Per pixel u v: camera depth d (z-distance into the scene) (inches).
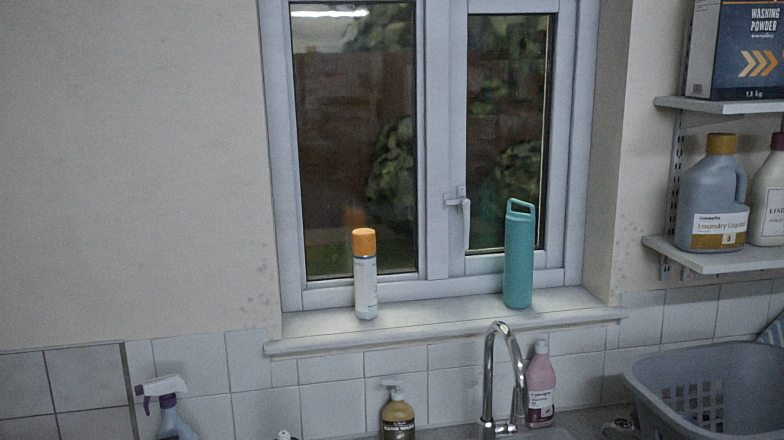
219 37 46.04
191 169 48.22
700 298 59.90
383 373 55.73
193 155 47.97
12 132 45.20
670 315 59.78
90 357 50.41
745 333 62.03
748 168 57.39
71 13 43.84
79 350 50.09
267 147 50.79
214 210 49.40
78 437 52.06
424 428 57.79
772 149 51.85
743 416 53.57
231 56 46.55
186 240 49.63
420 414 57.60
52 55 44.33
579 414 59.48
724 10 46.08
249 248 50.75
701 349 52.44
